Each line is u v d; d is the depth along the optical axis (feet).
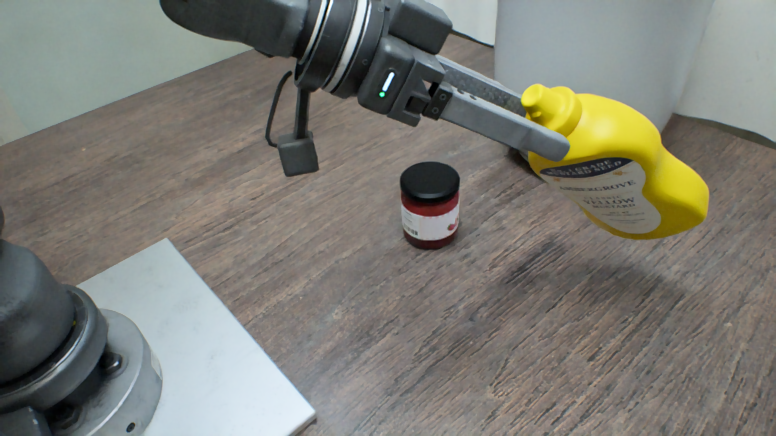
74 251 2.022
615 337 1.593
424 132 2.522
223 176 2.342
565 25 1.670
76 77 4.126
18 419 1.132
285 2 0.910
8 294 1.096
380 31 0.952
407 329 1.660
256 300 1.785
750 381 1.455
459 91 1.022
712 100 2.415
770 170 2.160
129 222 2.137
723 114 2.423
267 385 1.491
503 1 1.855
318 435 1.412
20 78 3.859
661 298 1.694
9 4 3.603
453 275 1.821
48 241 2.076
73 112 4.231
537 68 1.829
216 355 1.577
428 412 1.445
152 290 1.791
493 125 1.062
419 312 1.708
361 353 1.602
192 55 4.709
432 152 2.391
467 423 1.415
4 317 1.069
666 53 1.689
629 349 1.558
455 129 2.527
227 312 1.701
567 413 1.419
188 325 1.669
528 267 1.829
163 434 1.394
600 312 1.667
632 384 1.472
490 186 2.181
